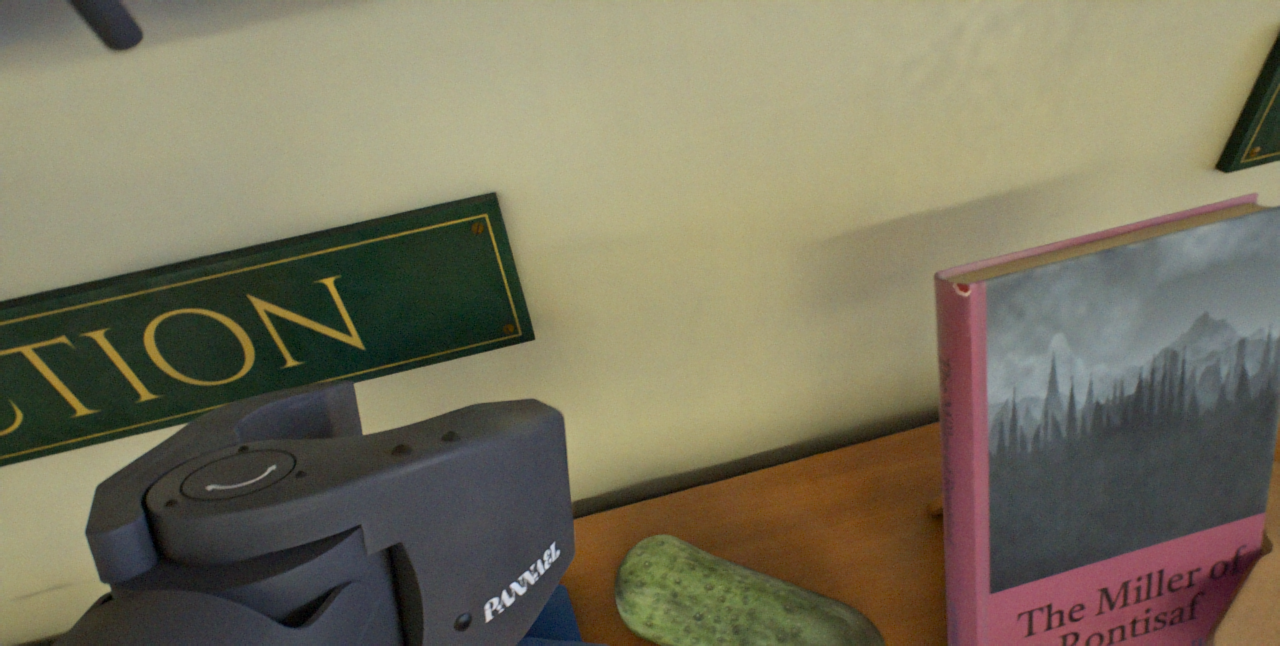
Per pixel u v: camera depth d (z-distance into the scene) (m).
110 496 0.174
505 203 0.332
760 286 0.399
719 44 0.307
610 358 0.407
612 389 0.423
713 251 0.376
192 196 0.298
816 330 0.430
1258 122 0.393
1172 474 0.281
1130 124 0.385
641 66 0.306
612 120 0.318
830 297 0.416
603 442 0.451
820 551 0.416
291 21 0.265
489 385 0.400
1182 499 0.286
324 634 0.161
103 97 0.267
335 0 0.264
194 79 0.270
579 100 0.309
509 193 0.329
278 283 0.322
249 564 0.166
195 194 0.297
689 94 0.318
